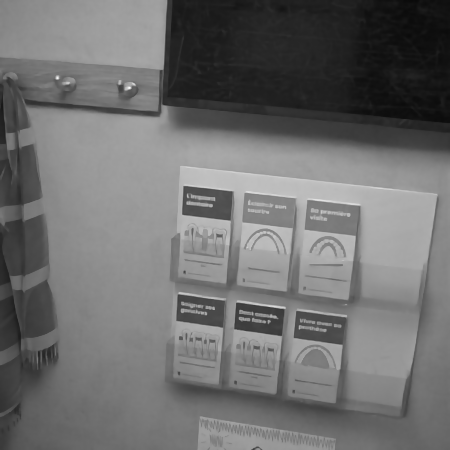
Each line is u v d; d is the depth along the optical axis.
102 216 1.911
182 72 1.697
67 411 2.082
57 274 1.979
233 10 1.639
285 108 1.671
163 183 1.855
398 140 1.713
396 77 1.604
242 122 1.777
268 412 1.954
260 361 1.881
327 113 1.654
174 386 1.992
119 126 1.842
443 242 1.750
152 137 1.831
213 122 1.791
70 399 2.070
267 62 1.652
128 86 1.785
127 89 1.766
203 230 1.824
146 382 2.006
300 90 1.653
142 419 2.038
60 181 1.911
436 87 1.592
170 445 2.041
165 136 1.824
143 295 1.943
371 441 1.915
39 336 1.953
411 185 1.733
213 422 1.993
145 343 1.977
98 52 1.806
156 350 1.976
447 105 1.597
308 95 1.652
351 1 1.584
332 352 1.835
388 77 1.608
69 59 1.825
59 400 2.078
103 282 1.957
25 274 1.888
